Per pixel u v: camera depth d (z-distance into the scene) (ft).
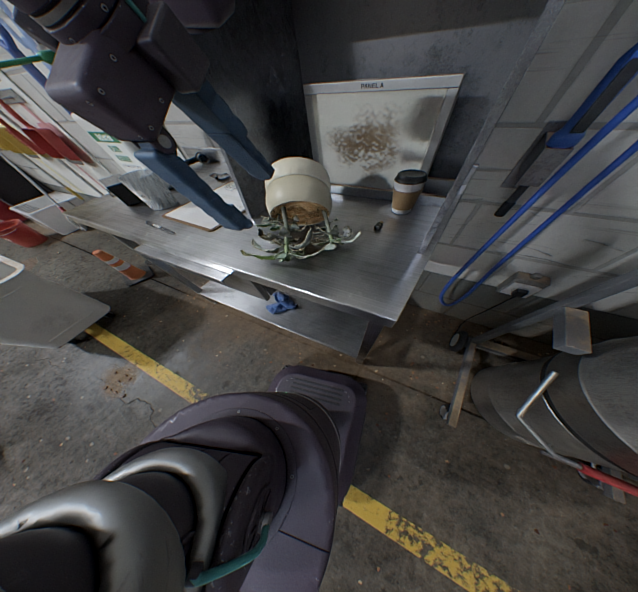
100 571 0.323
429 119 1.309
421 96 1.239
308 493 0.807
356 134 1.554
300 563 0.701
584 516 2.328
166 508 0.455
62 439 3.315
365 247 1.467
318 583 0.673
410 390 3.299
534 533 2.285
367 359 3.676
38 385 3.943
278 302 3.834
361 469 2.754
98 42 0.411
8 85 3.423
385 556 2.280
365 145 1.565
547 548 2.214
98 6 0.386
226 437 0.788
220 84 1.189
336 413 2.661
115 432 3.309
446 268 2.970
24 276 3.228
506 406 2.353
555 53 1.161
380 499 2.561
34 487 2.956
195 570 0.420
